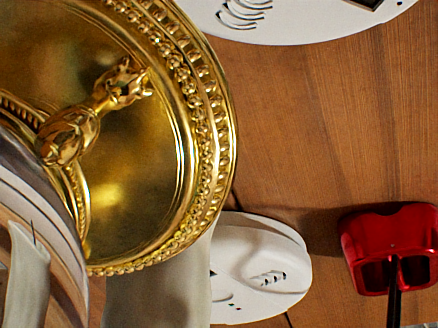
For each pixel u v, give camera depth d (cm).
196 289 29.0
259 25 23.5
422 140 33.4
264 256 37.6
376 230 37.8
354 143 33.5
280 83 29.9
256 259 37.7
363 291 40.8
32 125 14.3
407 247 36.9
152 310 27.7
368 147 33.8
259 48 28.1
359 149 33.9
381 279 41.5
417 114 31.7
